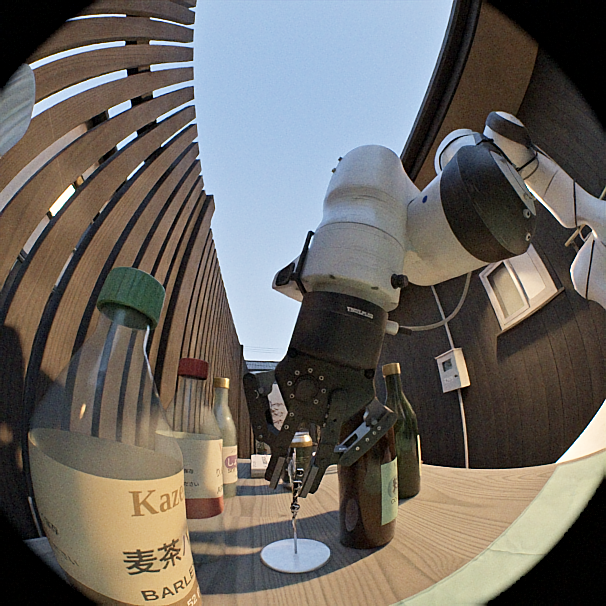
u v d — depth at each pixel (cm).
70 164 12.2
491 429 108.2
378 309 14.8
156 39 13.0
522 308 99.2
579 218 11.7
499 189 8.5
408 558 7.3
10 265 7.4
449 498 15.5
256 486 34.1
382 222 15.3
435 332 205.6
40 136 6.0
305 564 9.3
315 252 16.7
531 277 91.6
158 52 15.4
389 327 16.7
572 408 38.3
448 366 167.1
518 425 82.4
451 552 5.5
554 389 59.5
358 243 14.7
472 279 154.6
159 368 39.3
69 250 15.8
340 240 15.3
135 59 12.0
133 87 16.0
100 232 21.2
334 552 11.1
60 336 14.8
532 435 65.7
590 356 33.5
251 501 25.9
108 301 6.7
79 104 8.7
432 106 87.8
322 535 14.9
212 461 14.6
